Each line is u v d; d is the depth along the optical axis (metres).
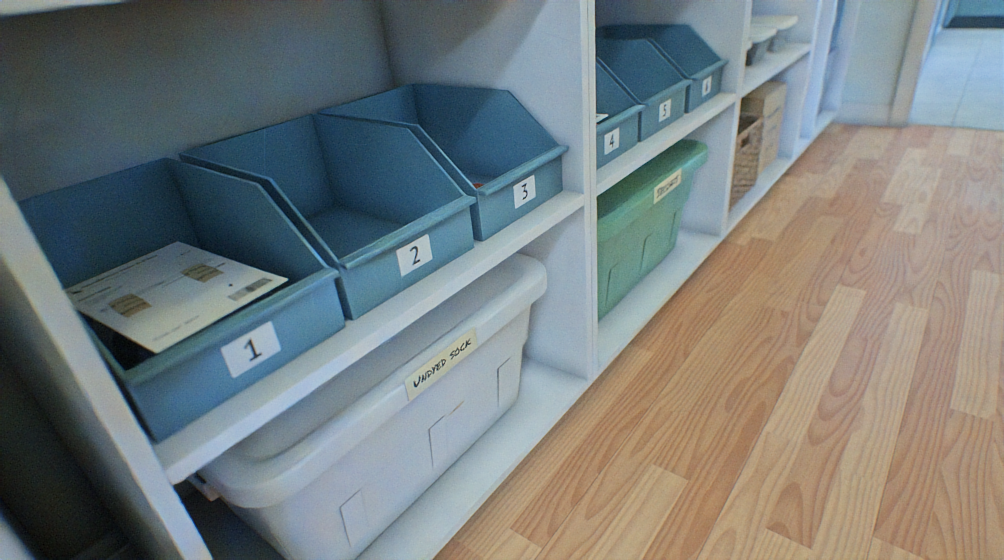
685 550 0.841
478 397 0.901
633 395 1.133
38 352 0.460
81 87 0.673
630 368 1.205
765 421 1.046
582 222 0.911
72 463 0.788
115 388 0.413
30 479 0.753
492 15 0.841
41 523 0.776
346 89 0.958
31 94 0.639
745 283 1.453
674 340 1.275
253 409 0.514
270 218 0.604
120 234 0.689
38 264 0.359
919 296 1.342
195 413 0.505
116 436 0.422
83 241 0.661
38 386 0.605
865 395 1.081
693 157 1.289
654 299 1.289
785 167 1.920
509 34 0.838
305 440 0.621
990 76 2.968
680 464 0.977
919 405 1.048
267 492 0.581
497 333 0.870
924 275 1.417
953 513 0.857
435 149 0.743
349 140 0.818
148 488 0.451
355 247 0.778
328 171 0.888
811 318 1.303
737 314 1.340
